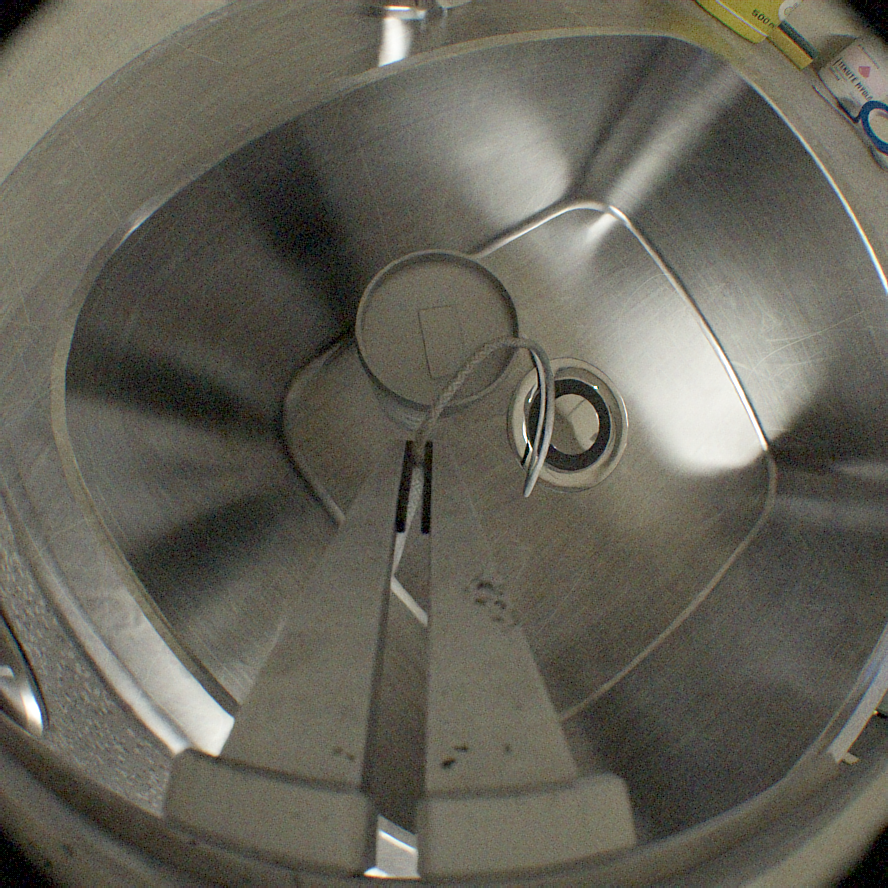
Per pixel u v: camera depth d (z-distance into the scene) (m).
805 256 0.157
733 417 0.278
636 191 0.242
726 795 0.112
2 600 0.061
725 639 0.217
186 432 0.132
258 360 0.187
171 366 0.122
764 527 0.273
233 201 0.093
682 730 0.178
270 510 0.167
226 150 0.075
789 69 0.122
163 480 0.105
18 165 0.062
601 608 0.259
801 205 0.137
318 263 0.155
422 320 0.118
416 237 0.190
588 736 0.224
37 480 0.065
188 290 0.110
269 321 0.168
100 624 0.066
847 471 0.199
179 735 0.066
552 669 0.254
